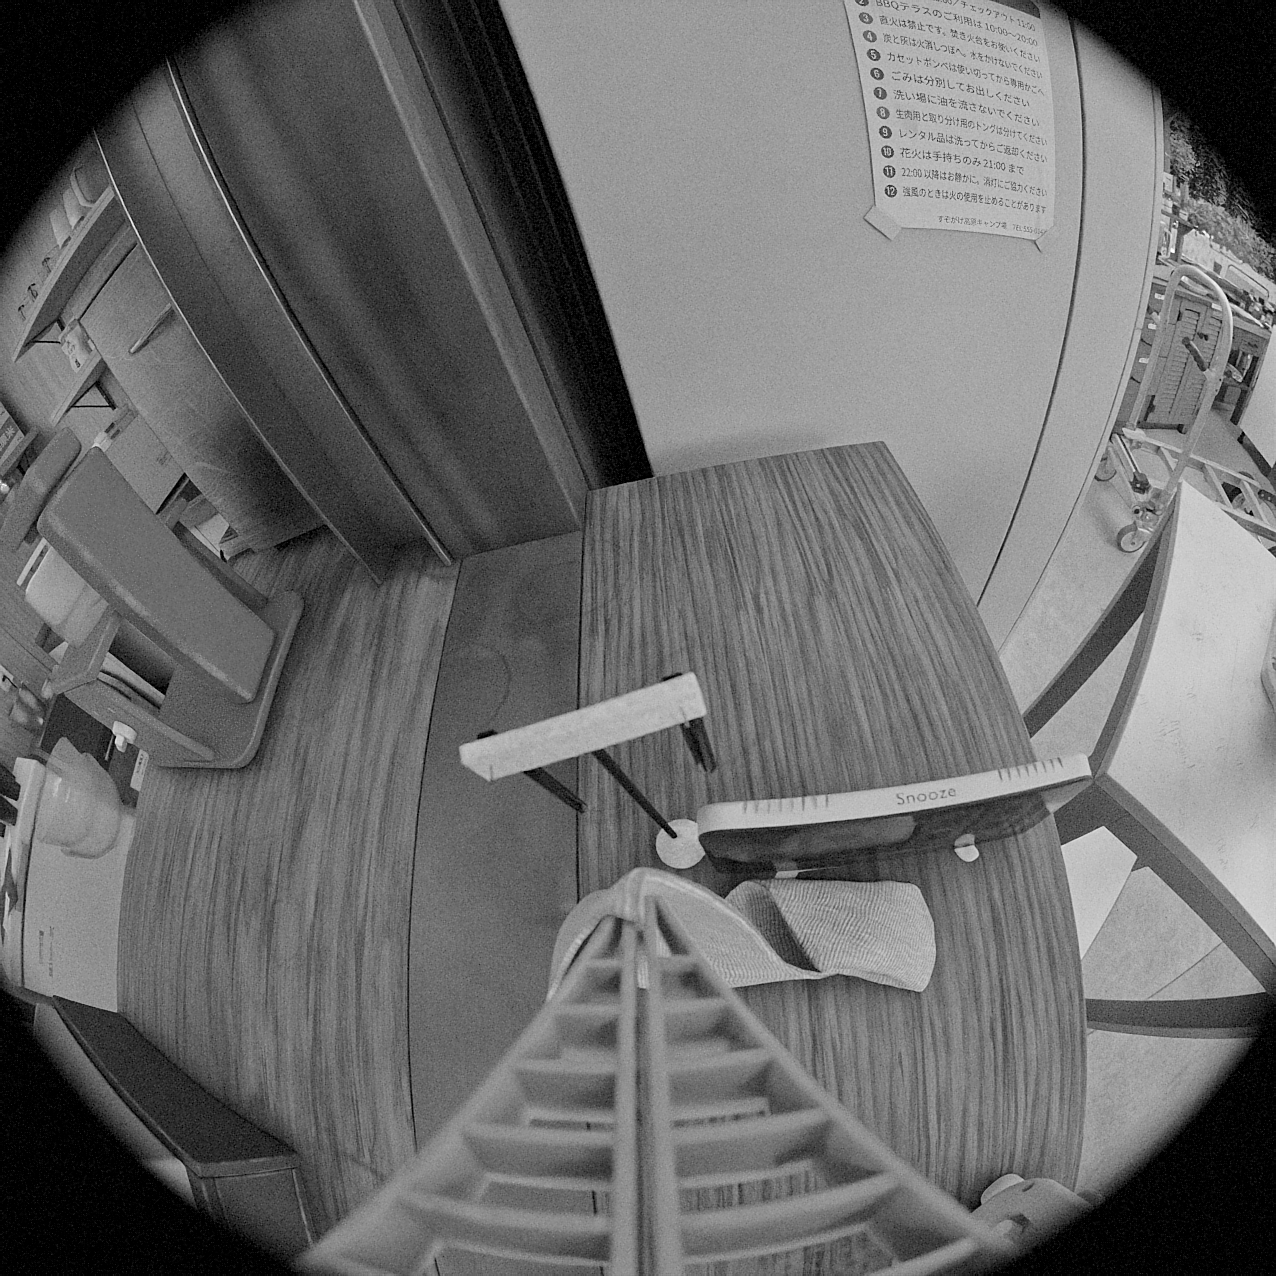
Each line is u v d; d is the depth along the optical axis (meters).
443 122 0.218
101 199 0.298
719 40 0.187
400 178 0.176
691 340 0.420
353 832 0.296
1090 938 0.486
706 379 0.454
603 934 0.086
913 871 0.213
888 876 0.215
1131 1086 0.361
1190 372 1.089
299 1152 0.143
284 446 0.315
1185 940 0.523
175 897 0.281
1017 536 0.637
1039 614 1.170
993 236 0.298
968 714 0.251
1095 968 0.620
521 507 0.385
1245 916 0.105
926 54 0.162
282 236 0.183
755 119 0.246
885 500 0.355
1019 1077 0.125
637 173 0.289
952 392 0.452
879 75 0.193
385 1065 0.195
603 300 0.384
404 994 0.224
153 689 1.195
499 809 0.285
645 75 0.216
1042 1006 0.145
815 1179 0.124
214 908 0.272
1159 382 1.190
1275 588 0.201
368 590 0.439
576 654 0.338
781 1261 0.089
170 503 0.943
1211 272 1.215
